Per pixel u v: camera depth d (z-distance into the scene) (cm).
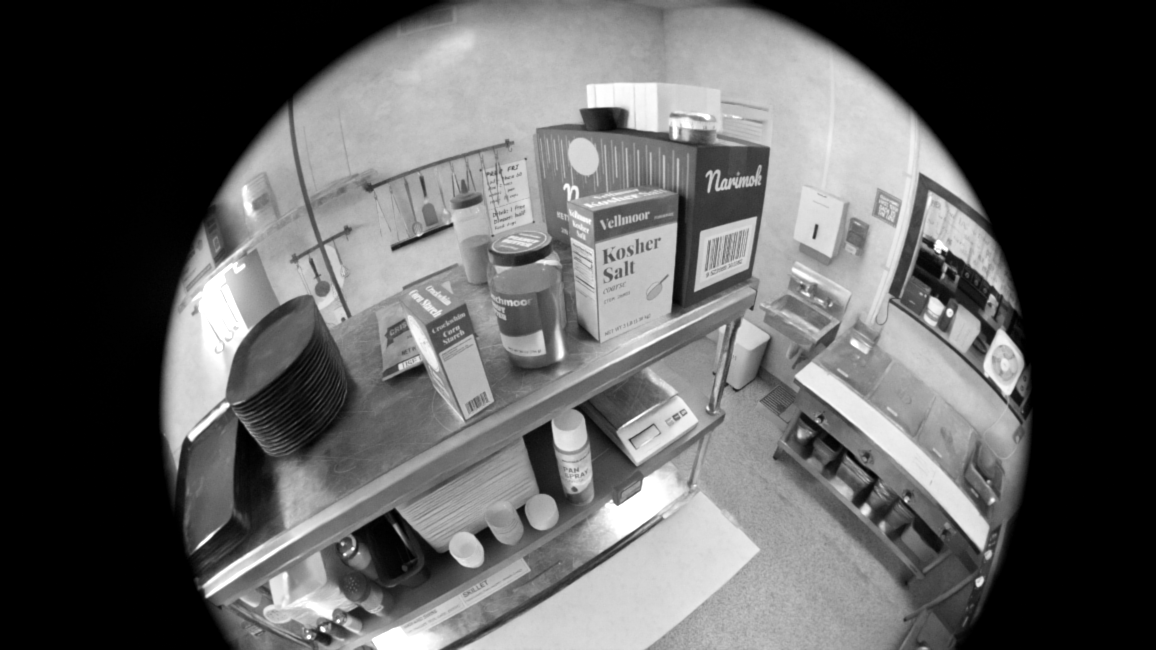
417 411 48.3
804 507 212.5
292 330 45.2
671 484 120.6
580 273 50.5
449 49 119.3
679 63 180.9
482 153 178.5
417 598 66.8
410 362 53.3
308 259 152.5
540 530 77.6
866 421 147.1
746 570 190.4
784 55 120.9
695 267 56.0
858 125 119.6
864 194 145.0
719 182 47.3
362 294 187.7
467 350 41.1
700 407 98.3
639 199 43.6
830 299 193.5
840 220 160.9
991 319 209.8
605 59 169.5
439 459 44.1
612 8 137.5
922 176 104.4
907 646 118.4
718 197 49.2
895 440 138.3
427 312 37.1
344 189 124.0
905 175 114.4
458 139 164.4
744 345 250.0
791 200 188.9
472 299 66.7
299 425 41.1
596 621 97.2
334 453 43.9
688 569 106.2
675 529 115.5
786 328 207.2
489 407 48.1
